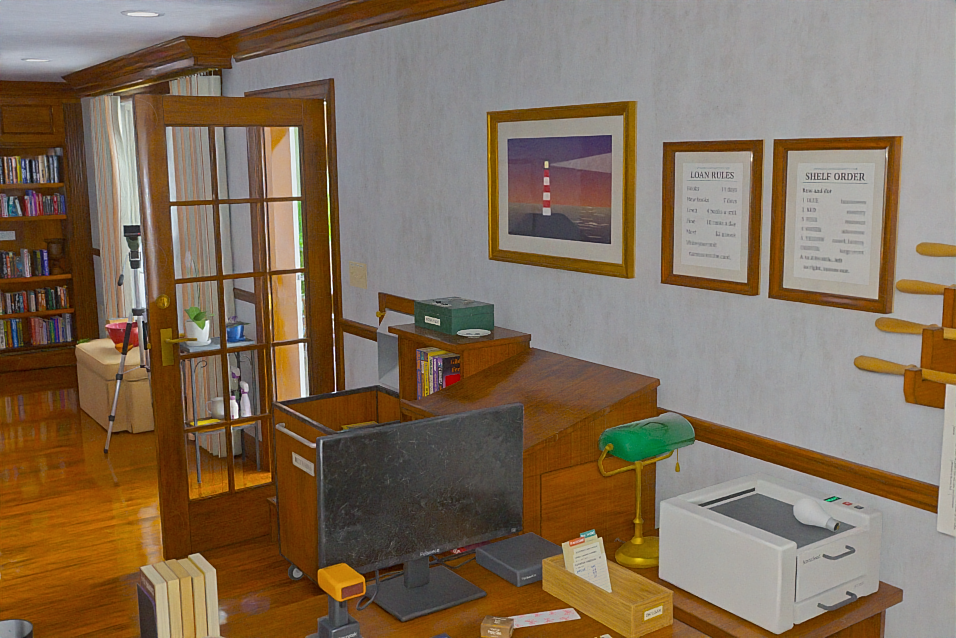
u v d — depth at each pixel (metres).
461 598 2.212
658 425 2.378
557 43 3.120
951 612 2.201
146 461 5.782
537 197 3.248
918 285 2.045
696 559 2.213
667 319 2.842
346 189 4.433
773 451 2.553
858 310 2.269
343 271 4.543
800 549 2.057
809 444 2.474
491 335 3.331
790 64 2.404
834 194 2.312
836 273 2.330
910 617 2.288
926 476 2.217
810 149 2.342
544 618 2.143
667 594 2.091
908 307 2.211
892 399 2.268
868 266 2.258
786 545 2.026
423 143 3.849
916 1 2.122
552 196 3.183
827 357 2.403
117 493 5.234
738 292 2.558
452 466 2.226
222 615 3.820
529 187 3.278
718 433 2.697
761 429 2.597
